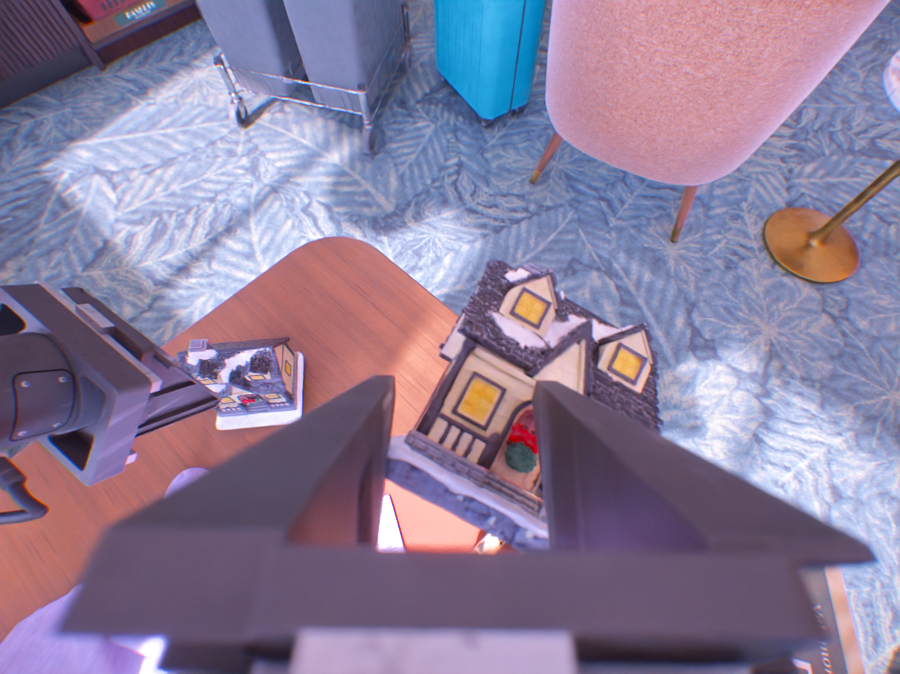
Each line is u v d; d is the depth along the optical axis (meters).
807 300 1.401
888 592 1.062
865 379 1.293
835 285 1.428
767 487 1.156
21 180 1.511
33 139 1.592
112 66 1.767
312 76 1.449
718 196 1.573
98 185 1.512
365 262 0.527
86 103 1.676
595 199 1.551
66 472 0.419
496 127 1.686
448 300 1.363
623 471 0.072
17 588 0.378
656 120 1.093
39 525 0.399
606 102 1.122
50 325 0.241
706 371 1.289
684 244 1.480
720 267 1.445
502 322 0.158
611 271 1.426
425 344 0.485
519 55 1.456
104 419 0.237
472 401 0.152
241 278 1.375
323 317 0.495
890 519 1.132
